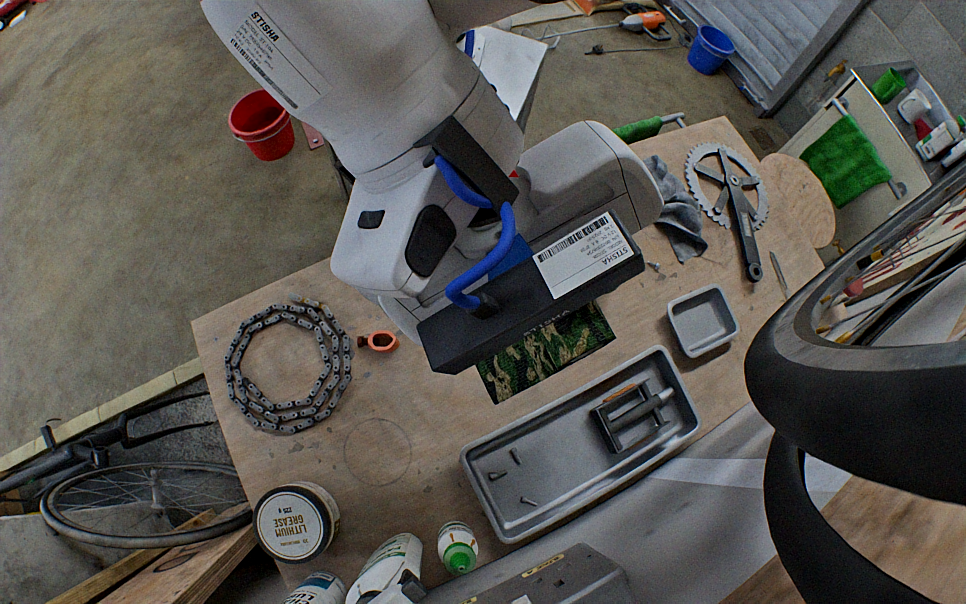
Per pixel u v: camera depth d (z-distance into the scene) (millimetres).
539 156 257
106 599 545
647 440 528
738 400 550
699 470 425
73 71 1875
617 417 519
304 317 560
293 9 136
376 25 151
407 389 539
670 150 671
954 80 836
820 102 1577
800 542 131
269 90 174
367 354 550
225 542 772
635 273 215
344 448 514
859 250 312
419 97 177
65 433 1227
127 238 1544
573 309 228
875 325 349
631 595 220
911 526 116
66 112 1767
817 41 1352
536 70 886
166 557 786
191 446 1303
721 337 559
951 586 70
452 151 182
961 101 847
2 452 1225
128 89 1804
